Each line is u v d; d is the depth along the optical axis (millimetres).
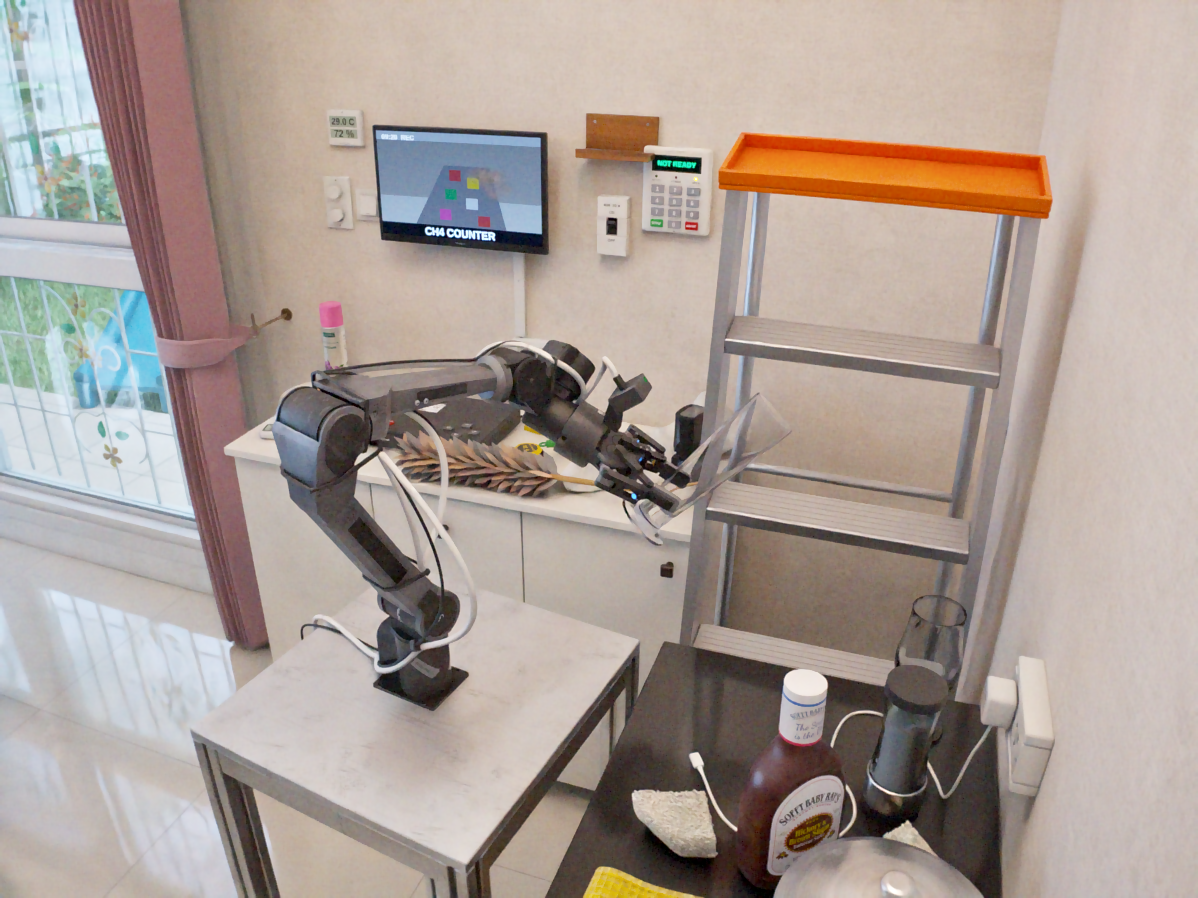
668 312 1943
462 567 918
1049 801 800
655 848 961
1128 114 898
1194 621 527
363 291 2166
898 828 930
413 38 1872
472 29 1825
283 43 1969
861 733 1120
